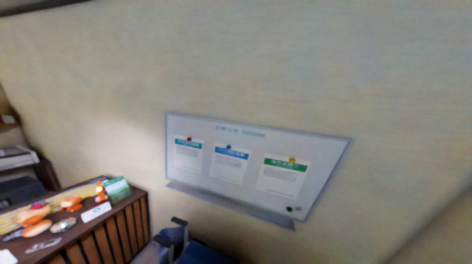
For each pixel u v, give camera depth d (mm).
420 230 441
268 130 491
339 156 441
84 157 1032
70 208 636
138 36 559
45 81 886
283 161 508
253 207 619
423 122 360
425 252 415
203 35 474
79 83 778
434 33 309
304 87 424
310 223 567
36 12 713
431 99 342
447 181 381
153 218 976
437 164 377
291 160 482
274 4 385
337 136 436
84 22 629
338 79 390
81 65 726
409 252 452
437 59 319
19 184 1213
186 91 566
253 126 500
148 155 775
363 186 456
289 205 560
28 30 781
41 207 585
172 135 652
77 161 1091
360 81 376
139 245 957
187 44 503
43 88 920
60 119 974
